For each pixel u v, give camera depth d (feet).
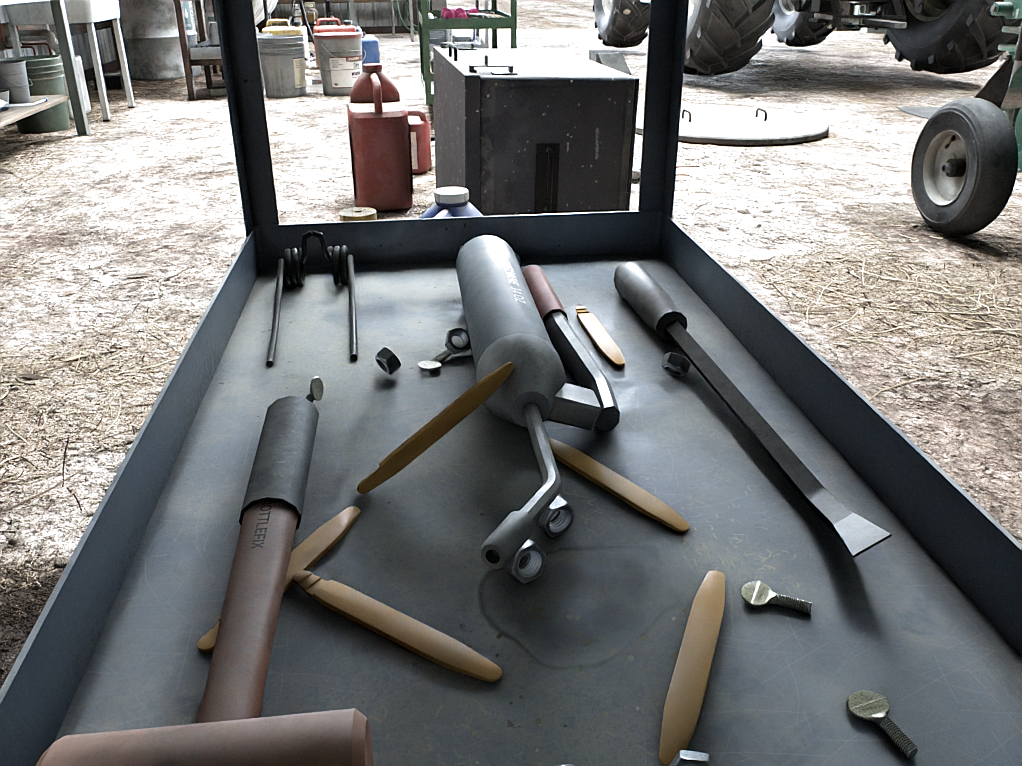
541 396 1.756
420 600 1.384
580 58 8.274
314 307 2.574
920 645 1.280
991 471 4.531
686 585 1.413
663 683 1.219
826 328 6.336
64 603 1.188
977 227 8.130
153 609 1.363
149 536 1.540
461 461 1.772
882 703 1.162
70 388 5.492
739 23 17.259
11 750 1.006
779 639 1.297
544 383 1.777
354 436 1.868
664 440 1.845
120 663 1.255
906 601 1.371
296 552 1.481
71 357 5.903
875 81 20.231
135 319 6.571
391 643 1.295
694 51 18.365
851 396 1.731
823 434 1.864
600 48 28.179
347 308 2.565
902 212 9.331
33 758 1.060
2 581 3.745
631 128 7.053
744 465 1.751
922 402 5.257
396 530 1.556
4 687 1.013
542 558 1.415
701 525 1.565
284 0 33.661
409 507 1.622
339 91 17.903
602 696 1.198
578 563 1.468
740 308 2.306
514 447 1.822
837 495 1.649
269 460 1.582
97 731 1.140
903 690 1.200
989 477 4.477
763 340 2.163
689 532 1.546
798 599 1.351
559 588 1.409
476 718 1.164
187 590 1.406
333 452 1.807
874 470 1.657
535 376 1.777
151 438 1.626
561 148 7.012
